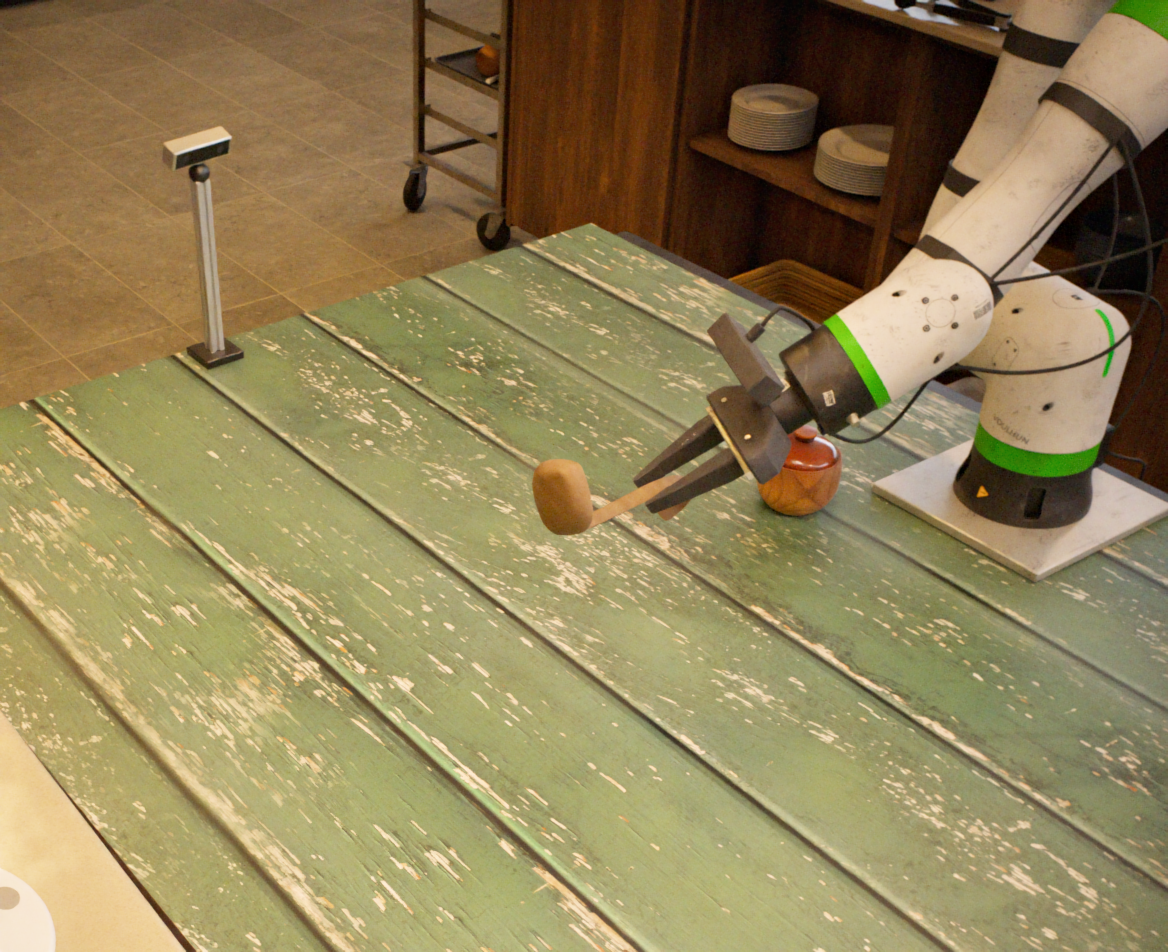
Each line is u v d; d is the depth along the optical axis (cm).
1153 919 144.0
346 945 144.0
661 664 173.7
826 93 354.0
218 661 176.0
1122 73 157.9
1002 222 163.8
